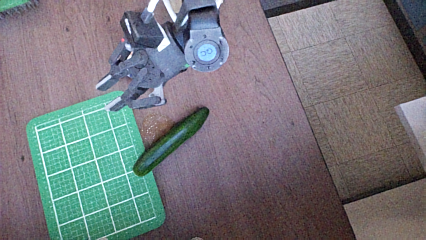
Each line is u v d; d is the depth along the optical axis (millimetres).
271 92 624
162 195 565
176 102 615
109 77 476
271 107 615
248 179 576
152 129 599
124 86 623
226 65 639
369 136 1362
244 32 661
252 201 565
